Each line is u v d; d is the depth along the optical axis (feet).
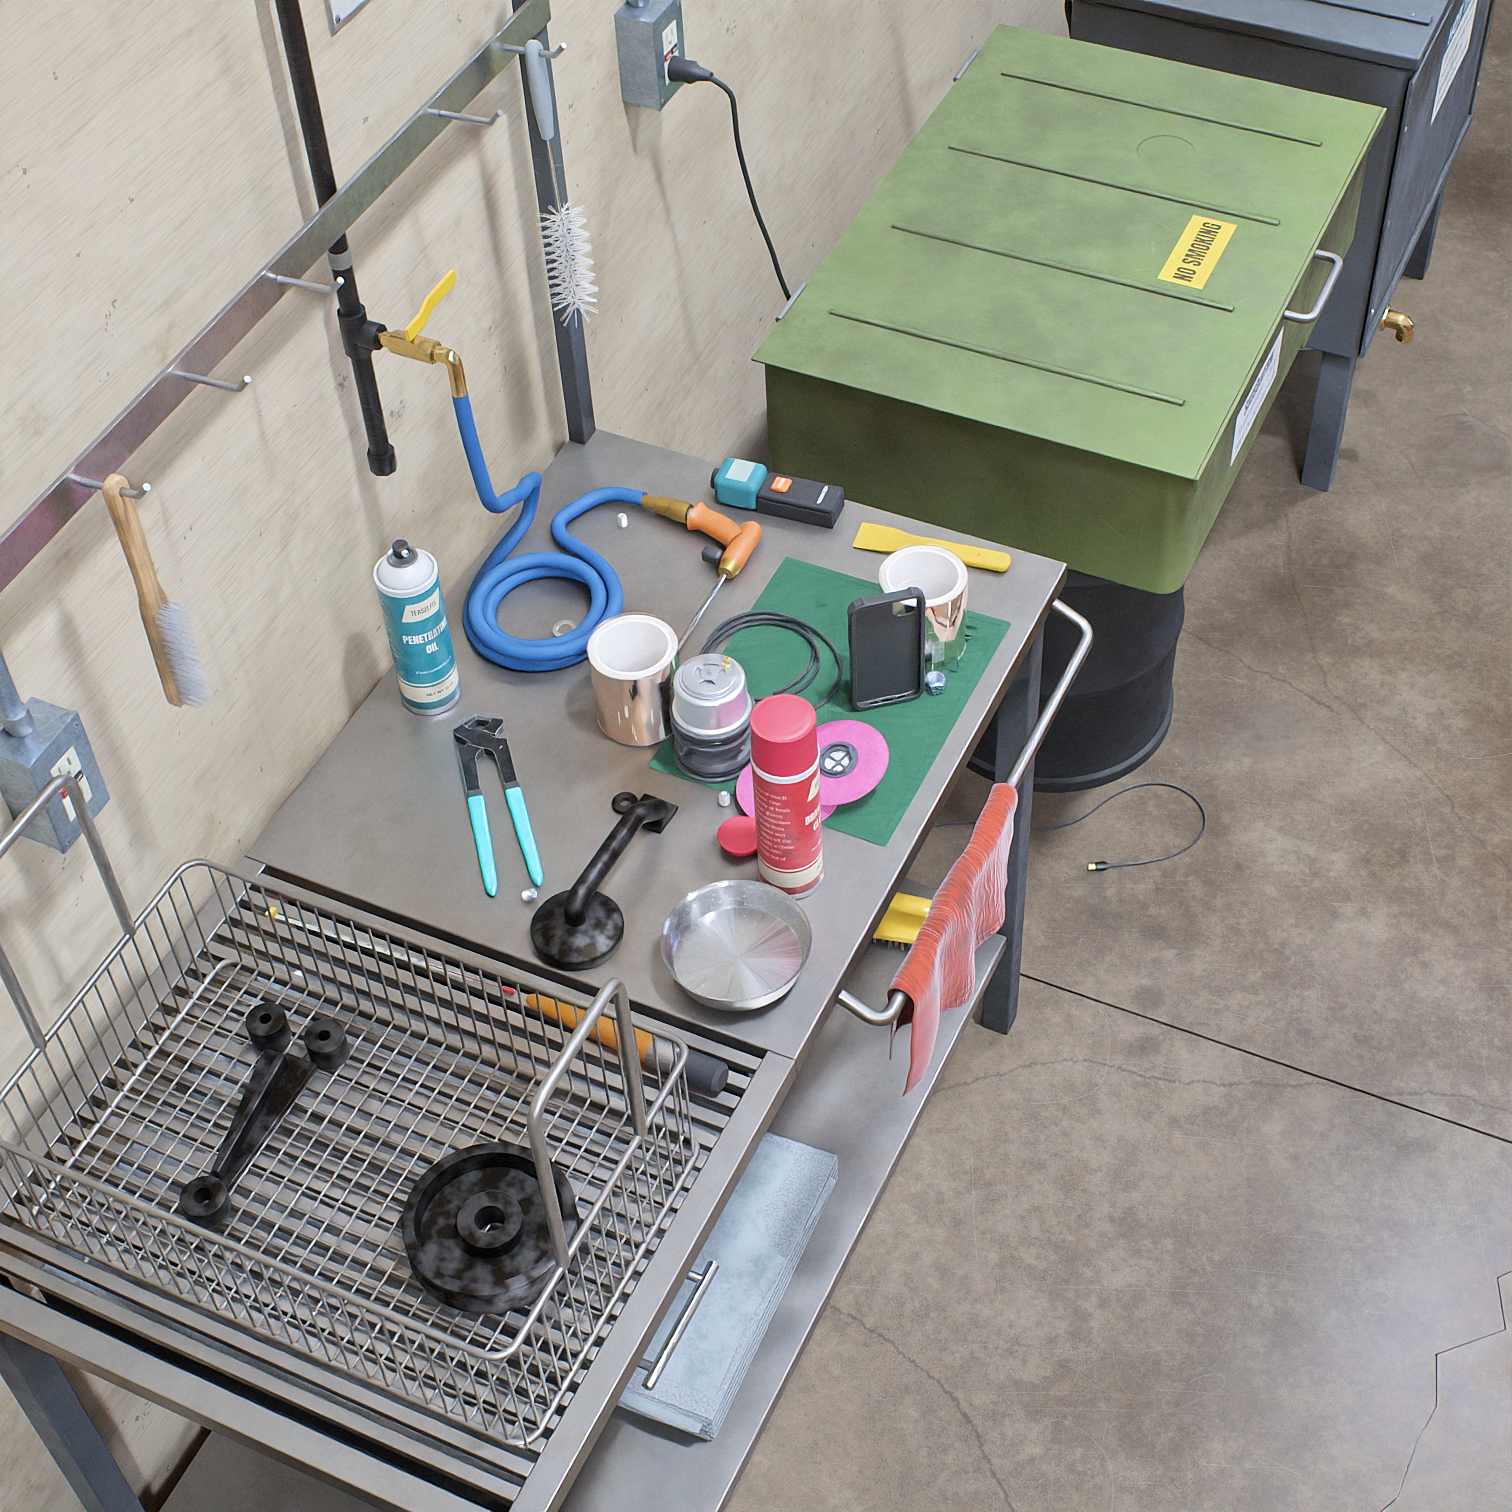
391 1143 7.171
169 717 7.457
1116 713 11.512
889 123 11.903
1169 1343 9.790
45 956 7.211
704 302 10.416
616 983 5.966
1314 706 12.159
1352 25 11.249
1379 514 13.109
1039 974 11.086
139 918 7.099
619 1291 6.780
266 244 7.158
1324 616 12.591
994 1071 10.731
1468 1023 10.807
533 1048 7.387
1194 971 11.064
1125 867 11.496
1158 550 9.280
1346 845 11.537
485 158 8.236
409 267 7.986
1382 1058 10.697
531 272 8.818
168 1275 6.888
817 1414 9.637
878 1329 9.885
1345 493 13.233
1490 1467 9.362
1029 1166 10.390
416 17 7.542
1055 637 11.031
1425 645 12.422
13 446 6.339
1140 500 9.133
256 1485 8.720
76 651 6.890
